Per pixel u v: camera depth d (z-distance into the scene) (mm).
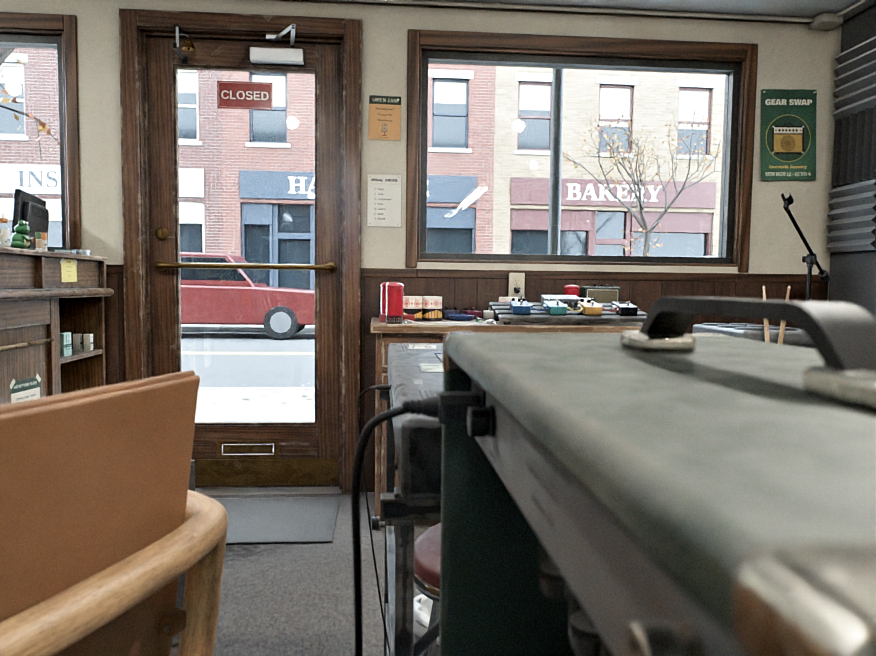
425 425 721
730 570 111
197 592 698
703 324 2883
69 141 3017
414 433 720
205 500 710
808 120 3285
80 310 2982
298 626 1964
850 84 3143
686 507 131
